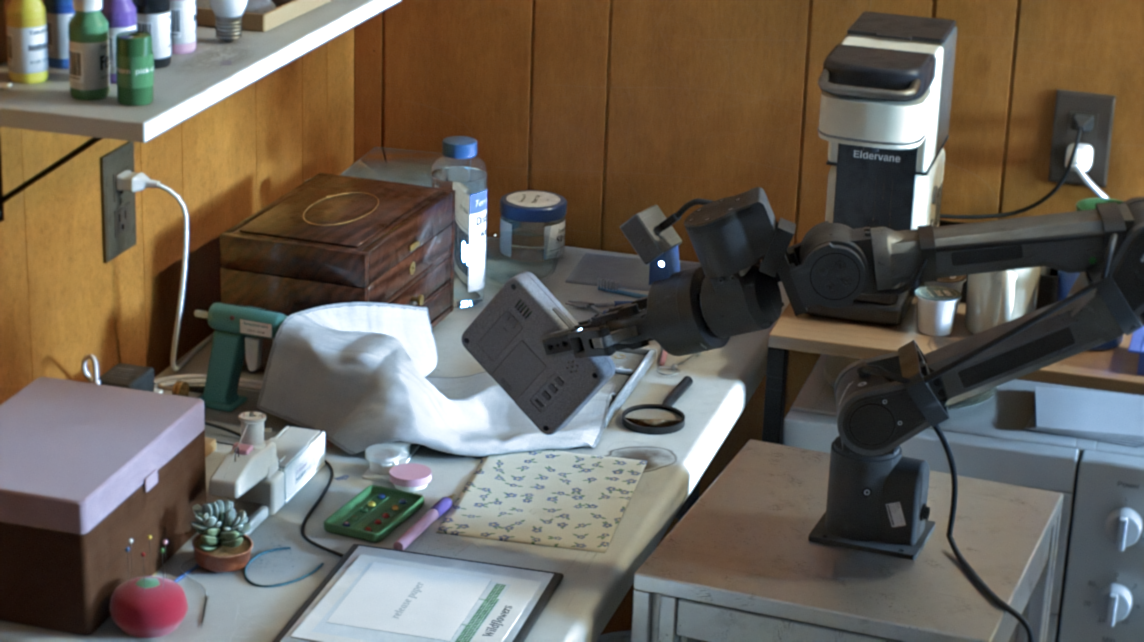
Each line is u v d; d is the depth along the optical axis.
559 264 2.970
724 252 2.051
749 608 2.038
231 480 2.154
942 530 2.172
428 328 2.592
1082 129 2.776
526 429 2.446
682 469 2.379
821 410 2.661
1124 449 2.581
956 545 2.121
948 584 2.066
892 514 2.122
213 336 2.454
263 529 2.207
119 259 2.480
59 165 2.170
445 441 2.360
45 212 2.308
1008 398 2.714
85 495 1.962
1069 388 2.751
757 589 2.045
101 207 2.422
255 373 2.582
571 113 3.002
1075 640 2.628
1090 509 2.573
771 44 2.900
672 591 2.060
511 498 2.291
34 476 1.994
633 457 2.398
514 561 2.162
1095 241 2.031
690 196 2.993
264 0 2.372
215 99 2.131
